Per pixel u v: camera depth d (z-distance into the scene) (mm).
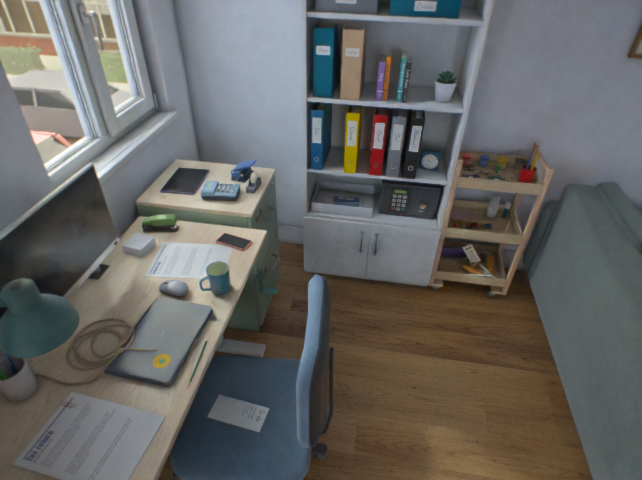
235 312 2264
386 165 2289
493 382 2110
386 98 1991
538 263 2352
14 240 1131
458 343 2298
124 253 1719
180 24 2219
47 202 1230
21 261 1162
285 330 2345
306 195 2327
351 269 2568
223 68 2322
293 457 1344
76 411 1175
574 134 2233
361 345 2274
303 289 2602
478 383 2104
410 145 2070
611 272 1639
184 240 1794
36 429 1135
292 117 2426
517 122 2243
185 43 2274
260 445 1370
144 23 2001
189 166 2184
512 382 2112
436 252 2407
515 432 1908
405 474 1755
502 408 1999
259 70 2297
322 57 1905
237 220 1888
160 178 2081
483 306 2519
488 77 2134
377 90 1970
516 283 2683
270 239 2269
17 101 1321
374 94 2067
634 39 1939
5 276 1116
